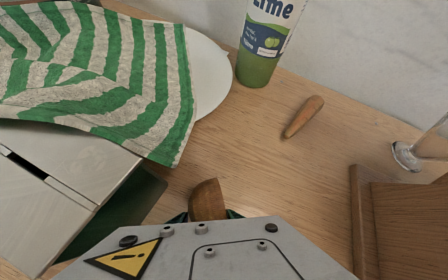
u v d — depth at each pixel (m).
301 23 0.274
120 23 0.238
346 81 0.333
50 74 0.142
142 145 0.111
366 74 0.306
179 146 0.149
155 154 0.109
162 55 0.250
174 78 0.231
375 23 0.238
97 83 0.140
